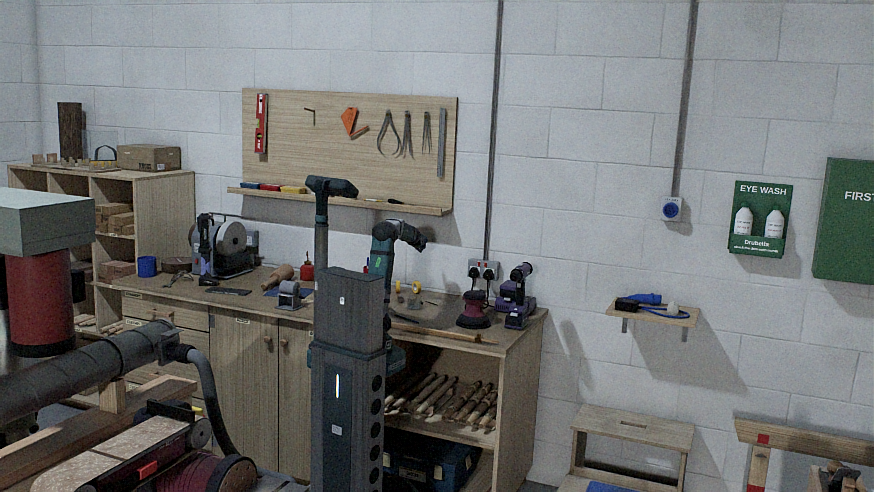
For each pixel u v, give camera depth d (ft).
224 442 6.484
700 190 10.257
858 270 9.231
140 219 12.391
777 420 10.378
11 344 5.909
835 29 9.307
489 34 11.012
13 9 13.895
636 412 11.133
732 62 9.829
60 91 14.428
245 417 11.381
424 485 10.849
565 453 11.680
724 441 10.707
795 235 9.892
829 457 9.104
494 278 11.475
